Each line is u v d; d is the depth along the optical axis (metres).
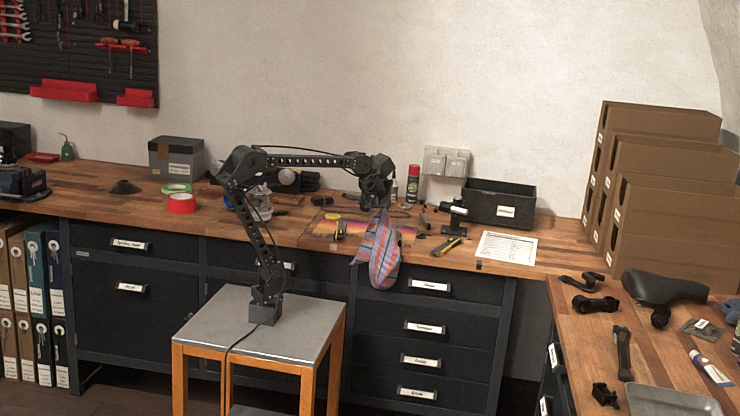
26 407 2.695
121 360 2.701
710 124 2.472
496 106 2.839
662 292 2.046
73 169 3.010
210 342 1.960
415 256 2.333
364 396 2.569
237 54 2.952
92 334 2.687
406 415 2.844
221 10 2.906
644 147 2.334
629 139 2.519
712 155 2.304
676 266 2.224
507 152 2.887
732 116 2.573
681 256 2.212
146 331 2.641
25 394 2.776
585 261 2.411
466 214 2.452
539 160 2.875
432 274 2.377
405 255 2.338
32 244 2.621
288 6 2.854
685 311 2.067
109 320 2.654
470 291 2.373
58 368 2.798
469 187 2.871
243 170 1.880
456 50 2.798
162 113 3.090
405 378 2.518
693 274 2.224
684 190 2.336
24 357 2.812
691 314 2.049
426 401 2.533
